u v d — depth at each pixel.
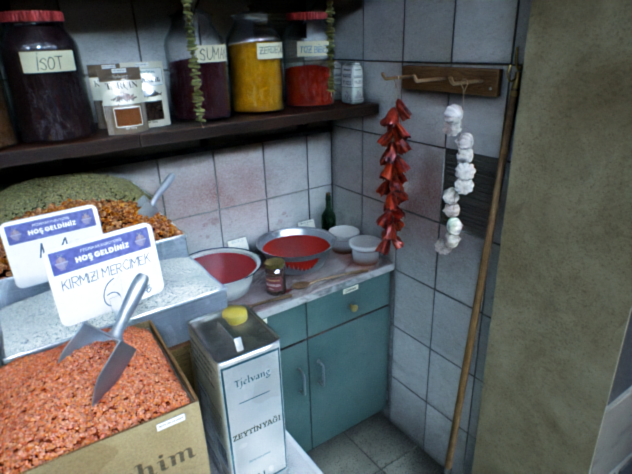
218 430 0.866
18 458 0.635
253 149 1.802
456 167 1.357
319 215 2.077
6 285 1.031
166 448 0.726
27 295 1.061
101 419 0.692
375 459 1.952
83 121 1.213
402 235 1.771
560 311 1.255
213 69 1.393
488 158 1.393
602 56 1.027
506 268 1.363
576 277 1.196
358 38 1.710
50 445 0.654
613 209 1.084
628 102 1.007
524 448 1.468
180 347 1.041
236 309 0.893
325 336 1.765
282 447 0.912
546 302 1.283
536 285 1.296
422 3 1.444
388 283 1.875
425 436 1.950
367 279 1.779
